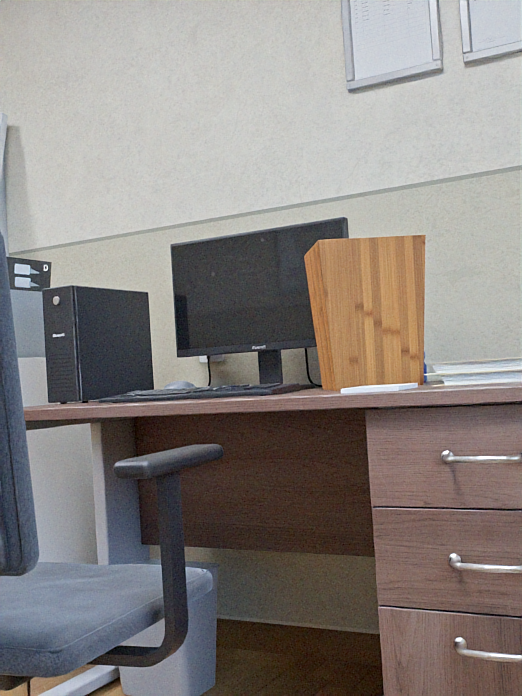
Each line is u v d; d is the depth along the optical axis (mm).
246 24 2378
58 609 1172
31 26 2773
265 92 2349
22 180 2796
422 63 2124
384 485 1433
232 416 2185
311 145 2281
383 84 2181
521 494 1322
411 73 2127
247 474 2164
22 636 1073
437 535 1388
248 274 2099
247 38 2376
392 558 1426
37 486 2359
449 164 2098
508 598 1333
